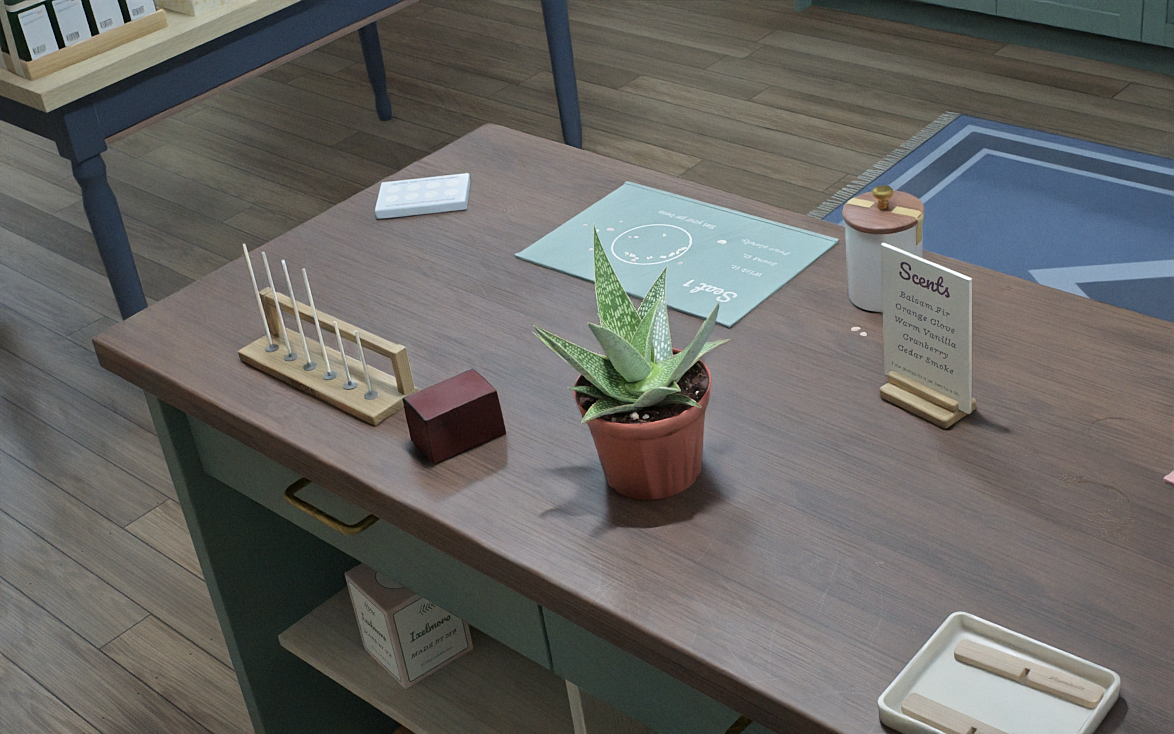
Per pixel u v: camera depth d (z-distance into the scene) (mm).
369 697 1959
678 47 4665
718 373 1580
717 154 4056
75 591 2898
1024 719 1155
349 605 2099
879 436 1464
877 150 3968
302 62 4922
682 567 1345
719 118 4231
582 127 4287
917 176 3824
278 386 1657
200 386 1676
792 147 4038
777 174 3925
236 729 2557
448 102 4533
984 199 3692
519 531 1411
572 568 1361
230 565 1973
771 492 1415
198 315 1802
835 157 3964
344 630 2060
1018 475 1393
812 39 4596
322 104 4629
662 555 1361
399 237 1900
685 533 1382
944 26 4526
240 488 1846
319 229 1942
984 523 1346
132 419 3353
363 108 4570
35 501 3148
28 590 2917
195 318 1797
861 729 1172
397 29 5059
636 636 1300
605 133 4238
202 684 2653
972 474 1402
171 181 4314
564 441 1516
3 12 2830
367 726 2246
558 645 1513
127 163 4447
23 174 4470
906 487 1398
